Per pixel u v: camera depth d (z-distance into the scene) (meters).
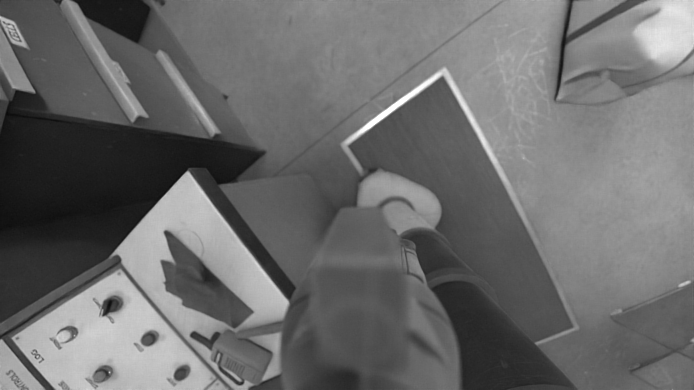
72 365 0.261
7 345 0.225
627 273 0.886
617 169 0.791
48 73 0.280
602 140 0.775
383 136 0.906
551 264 0.934
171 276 0.305
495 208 0.908
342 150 0.953
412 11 0.771
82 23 0.359
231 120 0.813
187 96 0.598
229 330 0.311
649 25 0.465
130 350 0.300
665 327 0.919
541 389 0.110
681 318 0.894
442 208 0.946
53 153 0.311
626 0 0.491
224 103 0.844
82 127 0.313
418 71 0.822
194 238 0.279
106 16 0.667
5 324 0.228
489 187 0.890
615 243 0.863
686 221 0.789
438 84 0.821
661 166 0.758
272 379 0.325
